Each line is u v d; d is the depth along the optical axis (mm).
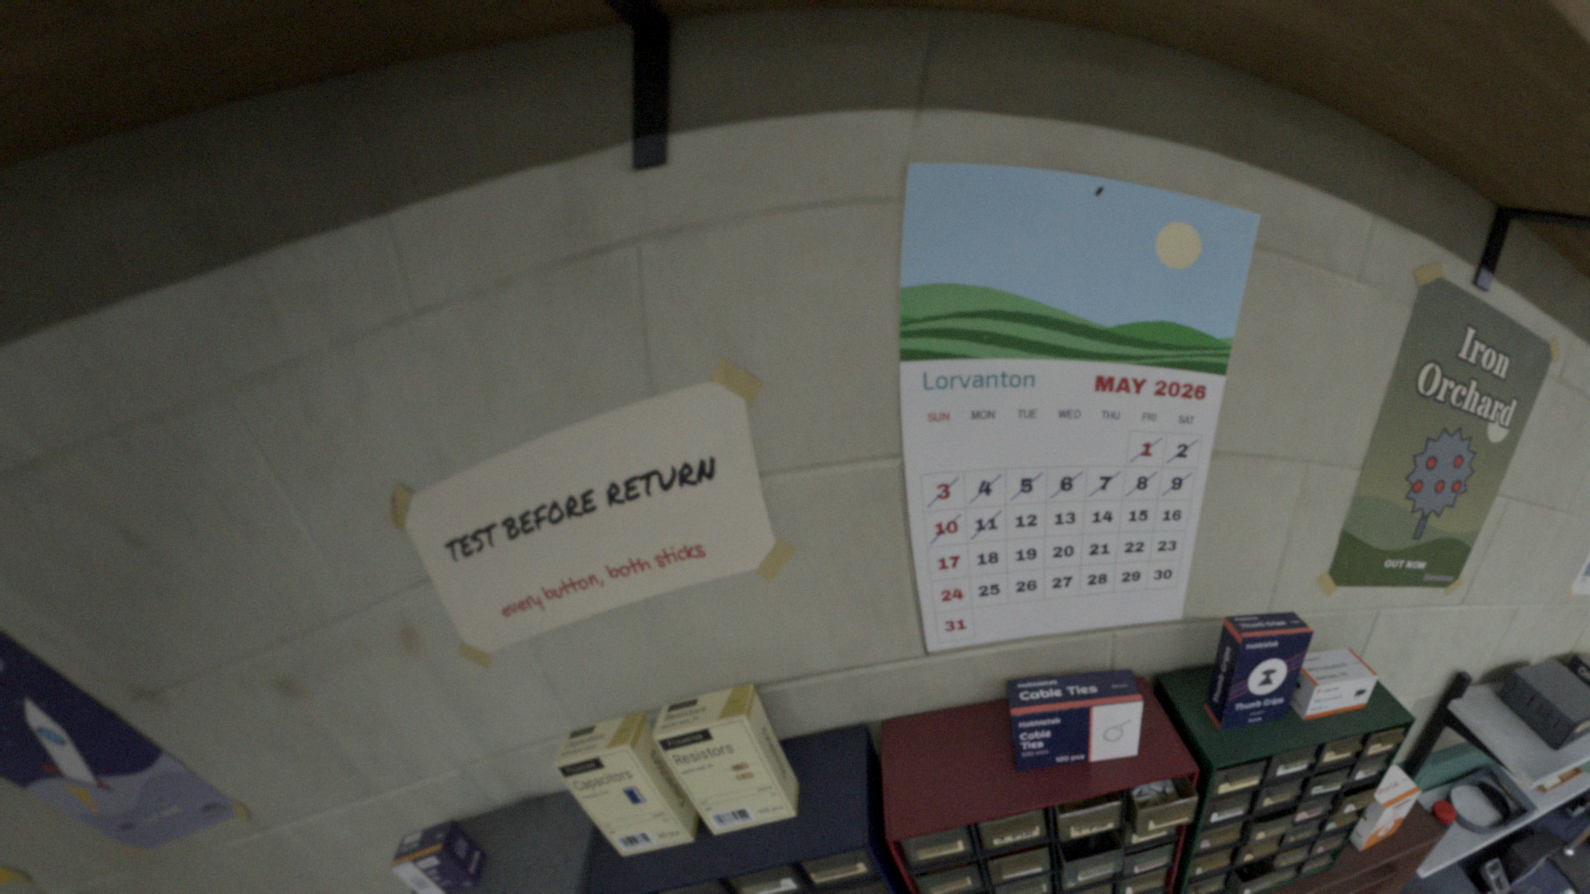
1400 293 421
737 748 320
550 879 253
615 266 130
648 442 225
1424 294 427
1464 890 1294
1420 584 755
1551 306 485
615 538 247
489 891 210
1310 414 489
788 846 367
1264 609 655
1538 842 1516
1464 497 666
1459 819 1249
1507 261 423
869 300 257
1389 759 729
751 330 225
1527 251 418
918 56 140
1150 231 305
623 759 261
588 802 257
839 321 256
